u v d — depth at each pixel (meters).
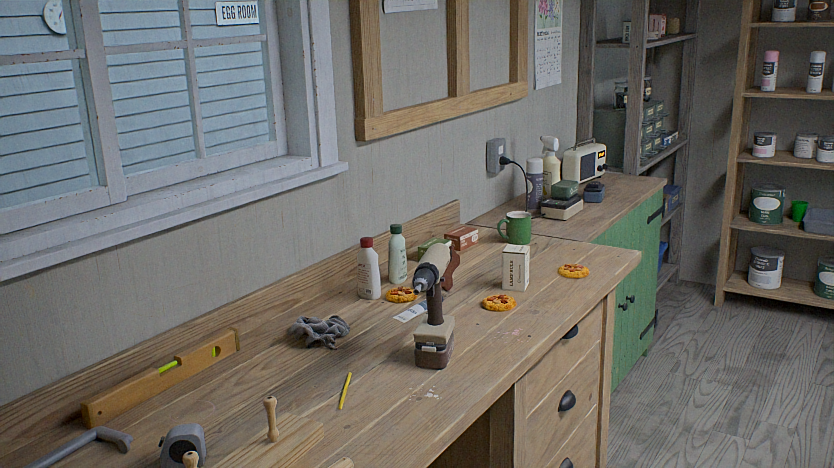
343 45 2.076
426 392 1.566
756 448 2.878
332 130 2.068
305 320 1.882
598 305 2.335
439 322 1.689
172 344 1.684
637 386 3.357
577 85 3.555
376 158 2.279
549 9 3.163
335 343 1.803
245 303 1.860
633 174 3.522
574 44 3.456
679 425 3.046
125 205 1.590
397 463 1.329
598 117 3.612
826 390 3.275
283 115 2.033
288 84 2.004
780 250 4.100
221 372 1.678
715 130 4.244
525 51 2.951
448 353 1.677
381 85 2.186
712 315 4.065
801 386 3.315
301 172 1.995
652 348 3.710
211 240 1.770
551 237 2.540
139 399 1.550
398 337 1.824
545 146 2.976
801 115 3.986
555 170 2.951
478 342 1.785
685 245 4.512
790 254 4.200
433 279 1.563
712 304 4.207
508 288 2.093
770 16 3.943
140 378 1.547
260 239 1.908
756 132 3.943
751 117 4.123
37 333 1.434
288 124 2.042
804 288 4.077
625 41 3.459
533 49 3.098
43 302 1.436
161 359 1.664
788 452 2.847
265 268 1.938
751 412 3.123
